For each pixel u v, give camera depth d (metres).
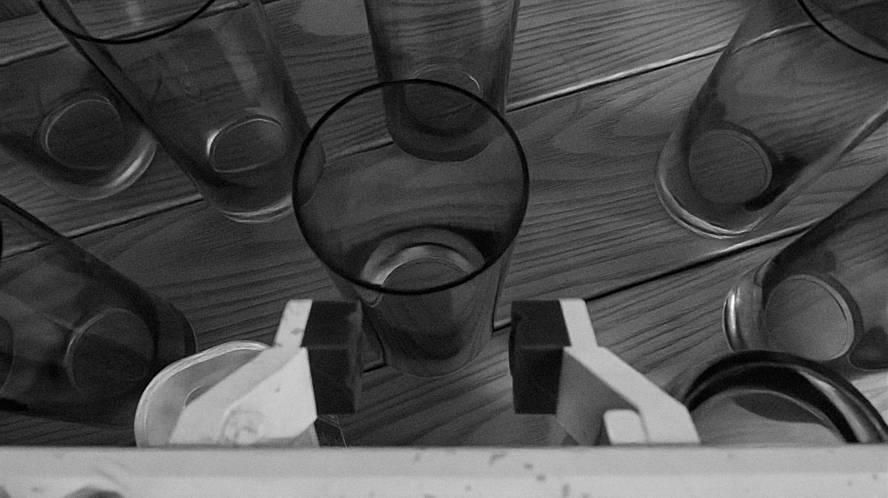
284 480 0.086
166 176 0.346
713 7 0.378
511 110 0.360
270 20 0.378
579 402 0.122
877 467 0.087
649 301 0.321
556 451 0.091
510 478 0.086
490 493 0.084
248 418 0.106
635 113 0.356
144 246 0.333
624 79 0.364
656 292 0.322
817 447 0.092
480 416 0.303
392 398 0.307
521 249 0.330
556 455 0.090
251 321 0.319
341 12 0.380
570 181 0.343
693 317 0.318
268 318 0.320
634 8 0.379
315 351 0.123
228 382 0.113
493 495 0.084
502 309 0.320
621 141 0.350
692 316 0.318
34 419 0.305
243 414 0.106
